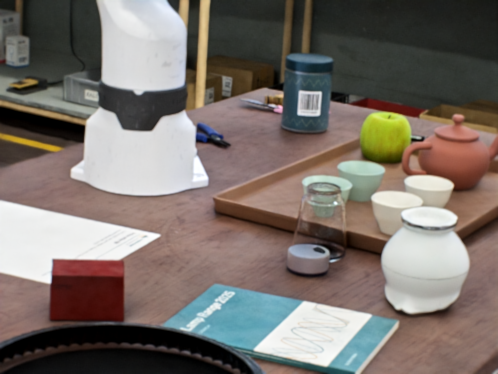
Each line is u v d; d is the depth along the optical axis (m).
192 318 1.425
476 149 1.914
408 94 4.914
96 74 4.983
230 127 2.210
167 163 1.847
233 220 1.763
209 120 2.245
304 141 2.155
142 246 1.649
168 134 1.841
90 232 1.683
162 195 1.845
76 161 1.975
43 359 1.322
